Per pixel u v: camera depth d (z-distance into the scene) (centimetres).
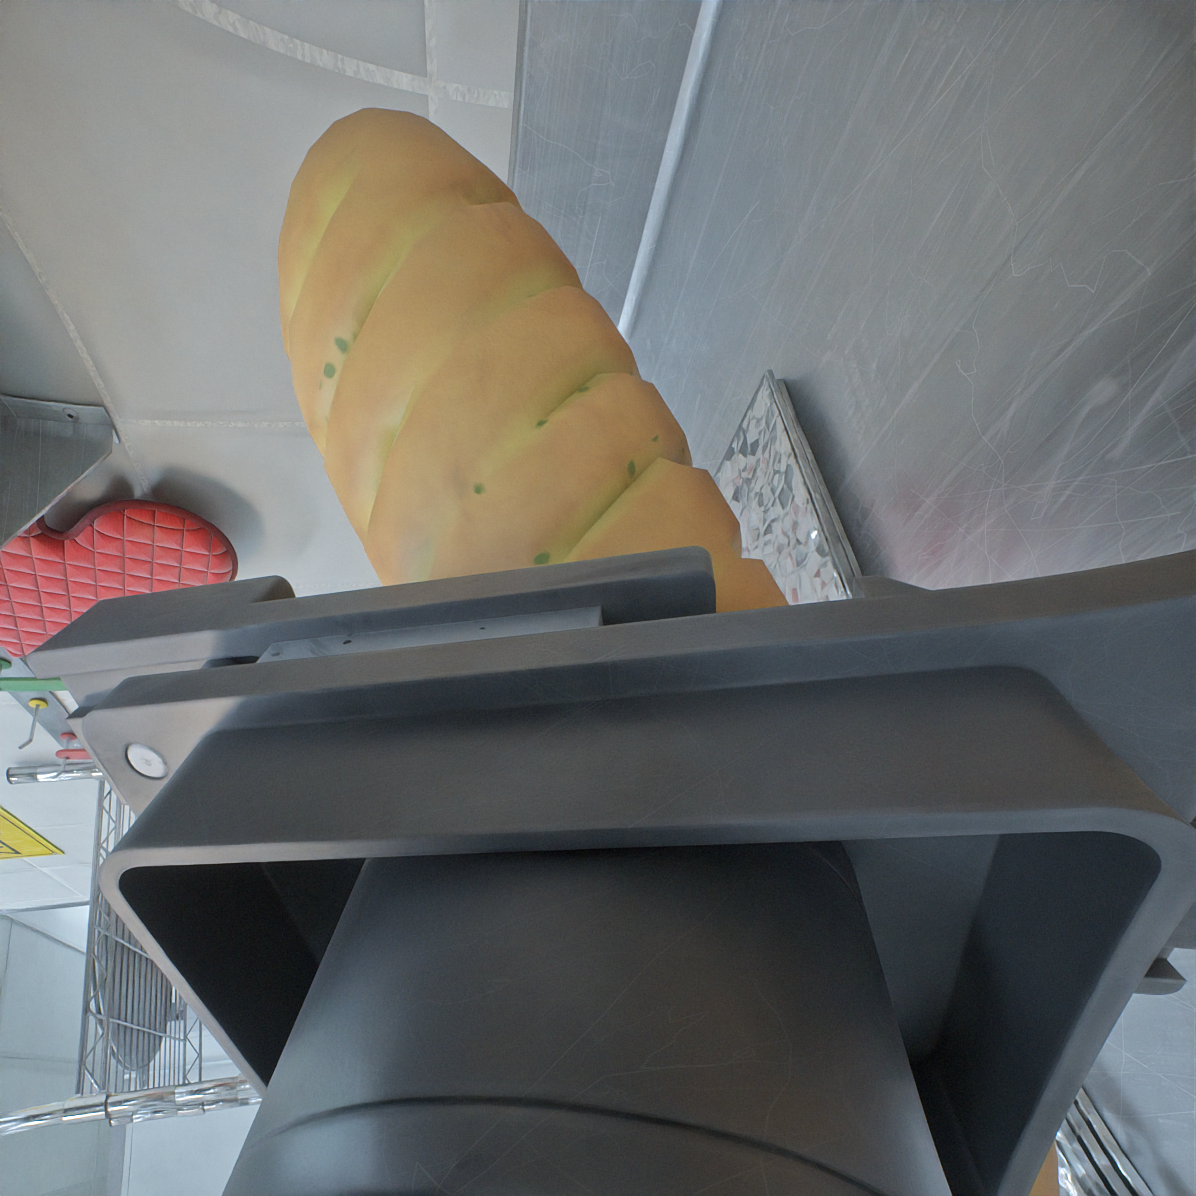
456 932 5.2
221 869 8.1
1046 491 23.2
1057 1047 6.2
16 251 49.4
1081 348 22.6
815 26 34.8
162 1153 294.8
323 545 74.7
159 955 7.2
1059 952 6.0
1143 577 5.8
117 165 46.1
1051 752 5.0
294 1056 5.5
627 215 48.4
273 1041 8.9
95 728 7.9
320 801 6.3
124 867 6.4
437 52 43.5
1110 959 5.4
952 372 26.3
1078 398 22.5
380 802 6.1
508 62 44.1
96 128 45.2
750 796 5.3
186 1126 299.6
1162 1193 22.7
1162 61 22.7
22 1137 338.6
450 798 5.9
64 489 55.7
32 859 140.3
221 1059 311.0
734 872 5.6
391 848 5.8
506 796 5.8
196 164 45.9
